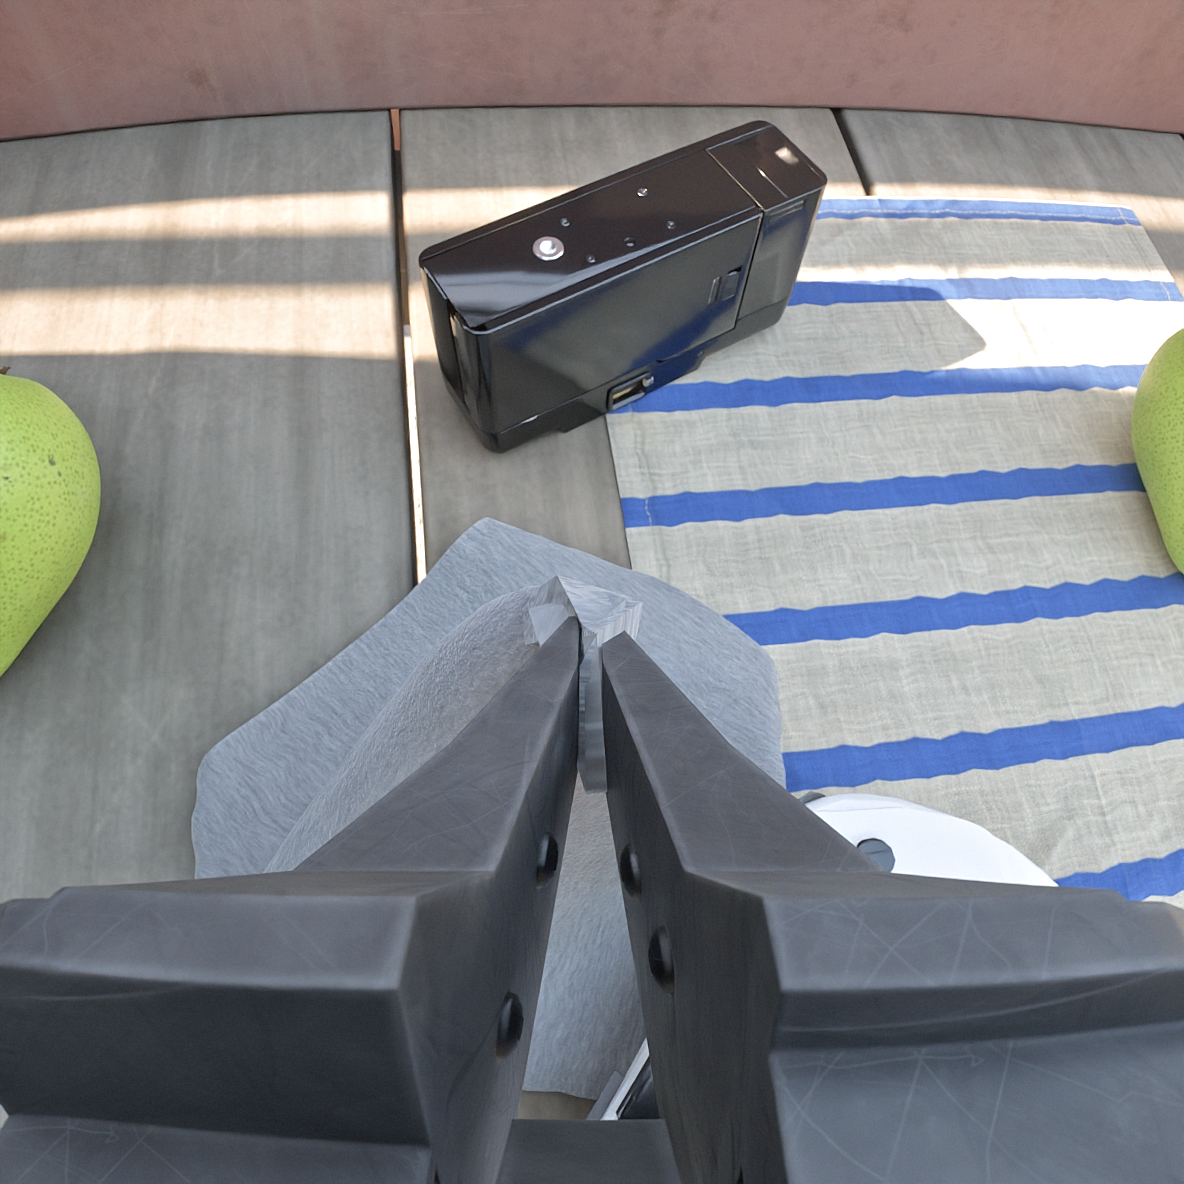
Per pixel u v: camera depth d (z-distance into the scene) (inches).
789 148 11.43
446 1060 2.40
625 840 4.03
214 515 11.68
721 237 10.85
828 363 13.68
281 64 14.25
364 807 6.69
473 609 11.06
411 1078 1.98
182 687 10.63
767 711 10.51
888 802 9.00
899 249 14.92
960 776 10.89
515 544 11.17
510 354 10.52
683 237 10.72
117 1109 2.12
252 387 12.62
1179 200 16.57
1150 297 15.08
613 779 4.27
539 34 14.45
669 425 12.91
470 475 12.29
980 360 13.98
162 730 10.38
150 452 12.01
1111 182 16.52
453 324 10.31
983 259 15.02
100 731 10.30
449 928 2.33
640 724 3.72
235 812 9.64
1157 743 11.29
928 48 15.39
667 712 3.82
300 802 9.93
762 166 11.27
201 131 14.91
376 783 6.56
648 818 3.39
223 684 10.68
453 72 14.89
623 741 3.87
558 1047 8.85
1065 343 14.33
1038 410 13.63
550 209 10.85
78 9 12.69
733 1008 2.34
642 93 15.74
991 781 10.90
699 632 11.10
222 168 14.53
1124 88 16.39
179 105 14.60
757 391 13.32
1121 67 15.93
